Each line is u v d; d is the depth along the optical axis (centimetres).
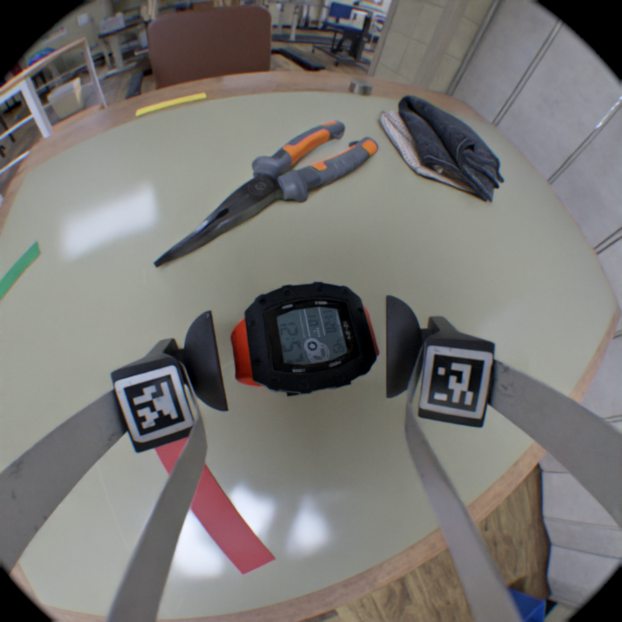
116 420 5.2
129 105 25.5
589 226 47.4
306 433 14.4
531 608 36.9
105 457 11.6
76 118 66.4
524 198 30.1
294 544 11.8
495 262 22.2
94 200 17.9
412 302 18.6
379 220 21.1
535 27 22.4
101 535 9.5
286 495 12.9
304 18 332.7
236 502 12.3
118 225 17.3
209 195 19.5
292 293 9.9
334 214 20.5
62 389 12.4
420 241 21.1
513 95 49.0
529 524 75.7
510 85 47.7
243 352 9.6
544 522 73.8
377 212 21.4
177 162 20.7
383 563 11.9
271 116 25.6
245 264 17.6
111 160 20.1
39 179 18.2
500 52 42.4
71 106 130.6
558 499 69.2
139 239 17.1
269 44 54.5
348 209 21.0
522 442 15.9
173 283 16.4
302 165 22.4
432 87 74.1
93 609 6.2
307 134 20.6
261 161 18.9
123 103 25.8
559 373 19.1
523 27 26.3
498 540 72.6
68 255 15.7
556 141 46.8
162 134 22.4
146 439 5.6
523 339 19.5
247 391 14.8
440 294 19.4
